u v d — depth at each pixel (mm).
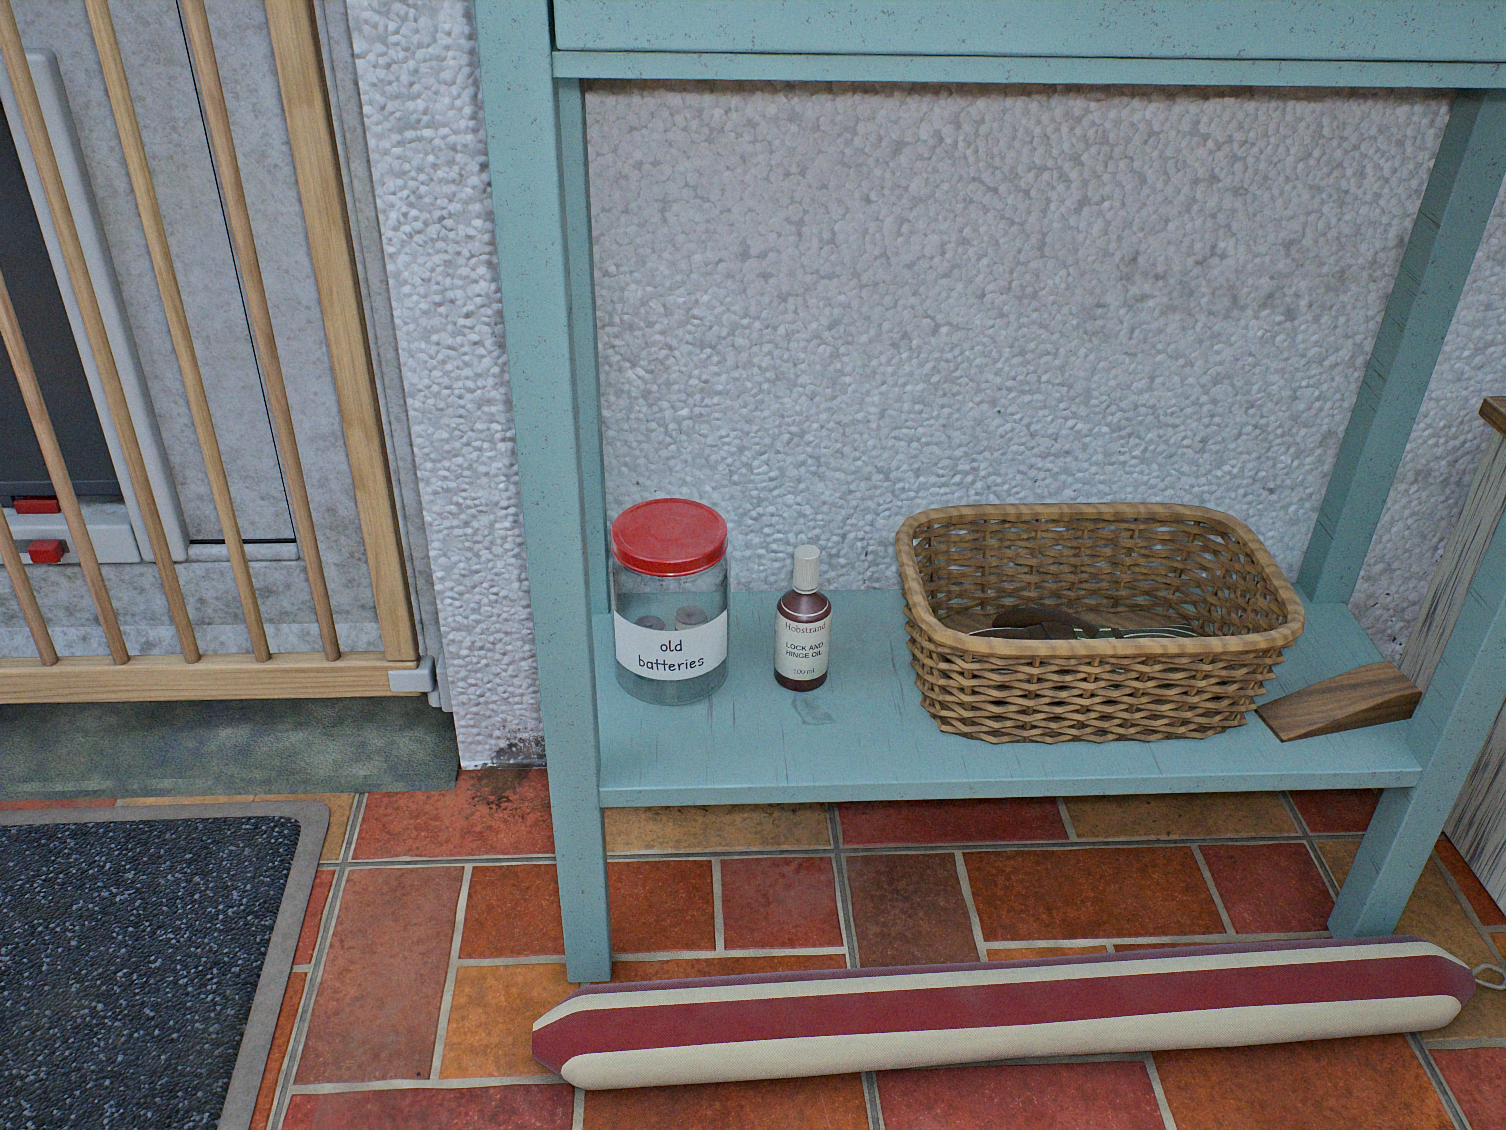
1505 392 1099
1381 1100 1007
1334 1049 1043
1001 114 937
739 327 1022
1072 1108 995
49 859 1159
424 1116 975
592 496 1053
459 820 1219
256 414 1211
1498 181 943
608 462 1086
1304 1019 1015
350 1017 1043
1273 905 1162
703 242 979
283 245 1102
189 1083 983
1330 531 1129
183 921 1106
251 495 1262
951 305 1022
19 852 1165
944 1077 1013
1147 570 1113
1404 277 1009
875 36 650
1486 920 1155
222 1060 1000
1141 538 1103
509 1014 1049
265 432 1223
